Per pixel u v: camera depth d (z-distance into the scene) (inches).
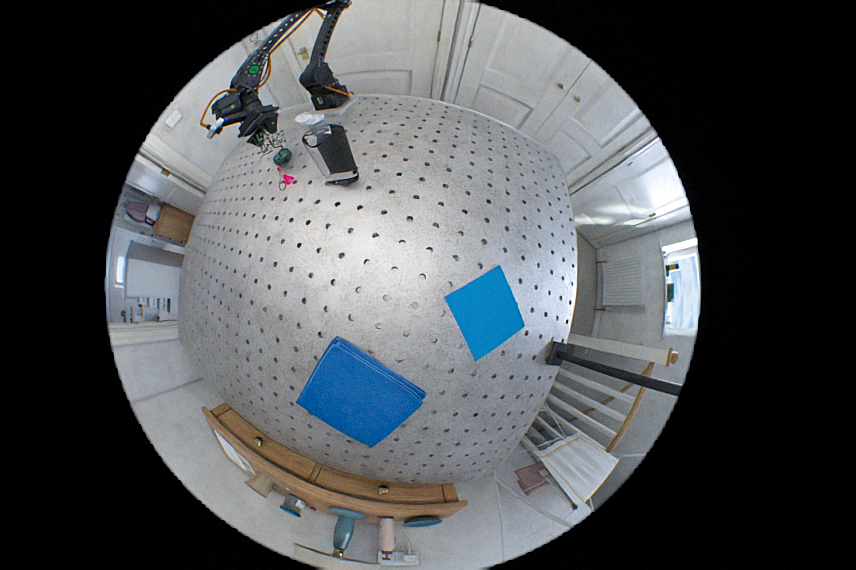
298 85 12.46
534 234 11.35
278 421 9.97
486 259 11.11
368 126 11.98
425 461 9.84
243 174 11.64
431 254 11.08
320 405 9.80
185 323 10.12
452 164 11.66
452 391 10.45
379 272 10.96
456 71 10.60
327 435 9.96
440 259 11.06
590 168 15.50
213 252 10.92
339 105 11.57
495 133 12.25
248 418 9.66
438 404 10.36
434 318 10.80
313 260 10.96
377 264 10.99
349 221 11.18
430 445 10.03
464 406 10.35
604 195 18.35
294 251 10.99
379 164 11.56
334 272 10.92
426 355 10.63
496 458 9.76
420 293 10.90
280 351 10.46
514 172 11.80
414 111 12.28
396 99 12.54
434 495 8.47
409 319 10.78
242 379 10.09
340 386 9.96
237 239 11.03
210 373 9.94
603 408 9.08
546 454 9.09
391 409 9.88
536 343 10.73
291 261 10.94
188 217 22.40
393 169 11.53
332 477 9.23
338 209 11.24
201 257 10.86
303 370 10.40
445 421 10.24
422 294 10.89
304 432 9.89
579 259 40.38
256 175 11.57
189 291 10.50
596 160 11.91
